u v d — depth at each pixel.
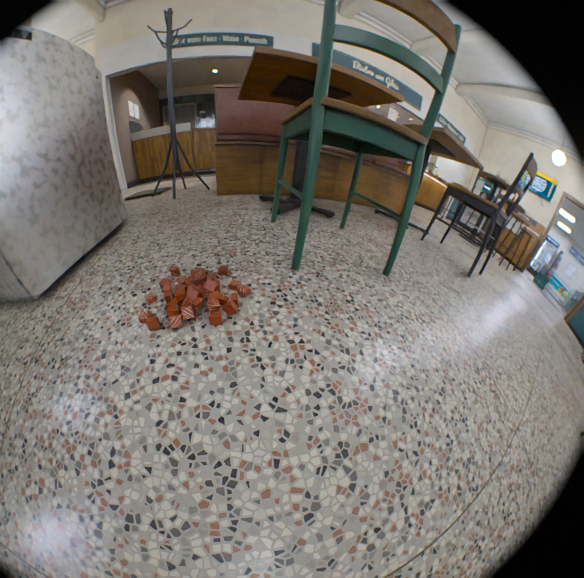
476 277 0.647
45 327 0.327
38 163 0.237
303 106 0.281
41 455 0.133
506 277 0.829
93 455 0.167
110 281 0.469
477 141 1.379
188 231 0.720
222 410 0.248
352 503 0.141
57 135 0.252
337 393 0.265
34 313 0.359
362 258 0.603
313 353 0.322
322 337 0.349
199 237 0.671
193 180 2.189
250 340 0.342
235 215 0.876
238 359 0.312
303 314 0.393
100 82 0.295
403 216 0.400
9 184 0.176
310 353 0.322
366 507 0.132
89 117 0.344
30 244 0.302
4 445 0.105
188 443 0.209
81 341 0.313
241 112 1.007
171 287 0.449
